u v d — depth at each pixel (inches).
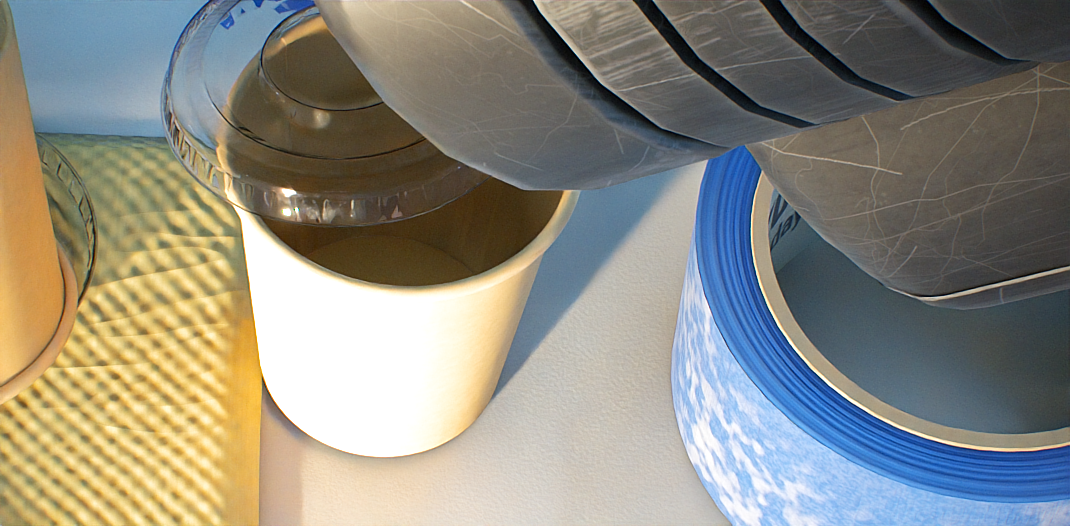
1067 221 9.83
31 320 21.53
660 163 8.91
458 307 20.33
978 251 10.05
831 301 23.14
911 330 23.04
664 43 8.15
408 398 21.36
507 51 8.30
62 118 23.70
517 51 8.29
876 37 8.01
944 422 22.63
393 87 8.53
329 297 20.24
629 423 22.50
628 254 23.28
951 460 20.29
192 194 23.30
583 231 23.37
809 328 23.01
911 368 22.86
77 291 22.28
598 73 8.31
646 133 8.62
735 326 20.76
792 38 8.05
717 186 21.36
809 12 7.94
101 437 22.11
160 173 23.39
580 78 8.38
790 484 20.98
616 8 8.08
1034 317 23.15
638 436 22.44
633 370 22.74
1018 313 23.16
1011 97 9.46
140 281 22.84
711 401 21.41
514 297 20.83
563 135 8.58
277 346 21.44
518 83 8.39
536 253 20.16
